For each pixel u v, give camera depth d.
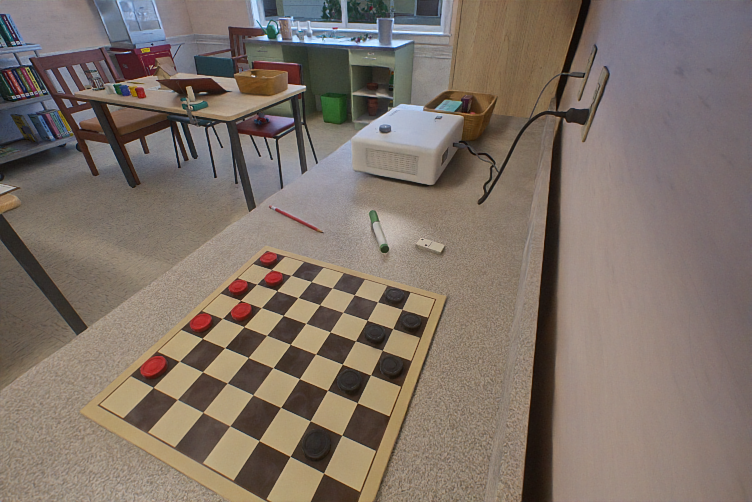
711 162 0.193
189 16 4.622
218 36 4.576
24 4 3.180
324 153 3.403
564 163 0.826
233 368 0.459
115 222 2.425
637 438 0.194
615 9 0.667
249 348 0.484
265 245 0.687
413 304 0.549
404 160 0.849
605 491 0.215
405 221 0.754
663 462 0.166
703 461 0.141
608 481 0.214
